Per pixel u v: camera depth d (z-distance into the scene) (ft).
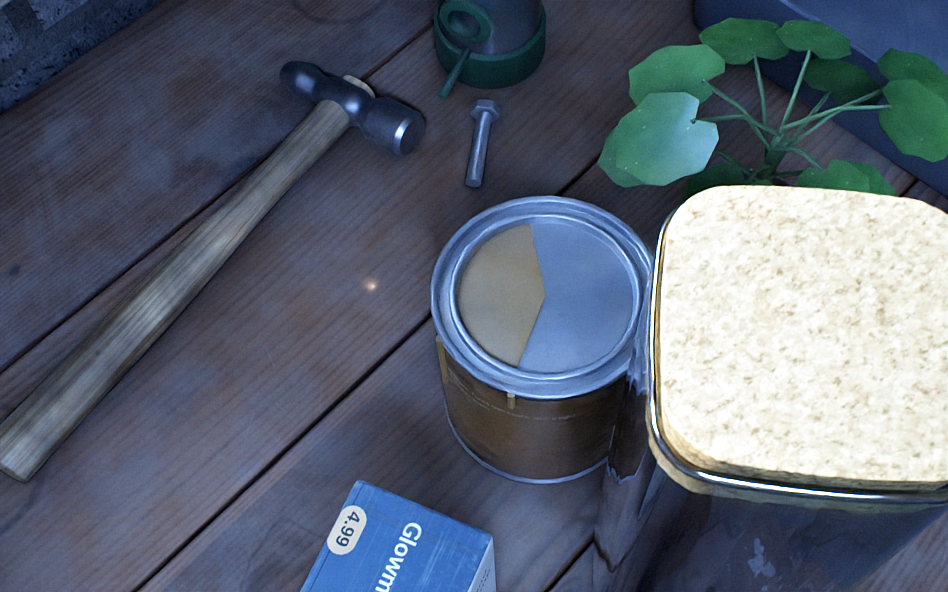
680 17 2.391
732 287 1.051
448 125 2.261
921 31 2.340
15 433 1.862
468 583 1.437
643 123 1.586
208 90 2.314
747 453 0.971
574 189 2.180
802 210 1.092
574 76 2.317
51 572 1.830
